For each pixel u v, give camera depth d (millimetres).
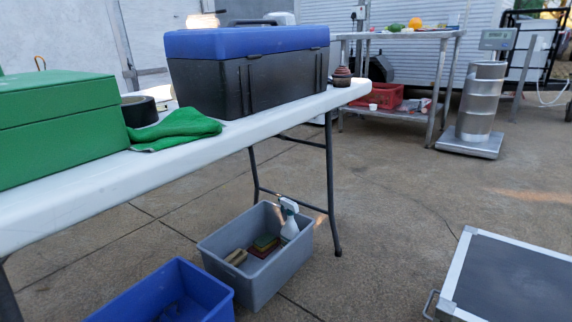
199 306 1080
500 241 839
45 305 1117
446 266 1212
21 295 1165
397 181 1881
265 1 5172
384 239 1380
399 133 2700
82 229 1550
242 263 1270
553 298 662
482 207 1583
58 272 1272
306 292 1122
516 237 1355
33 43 1691
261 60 644
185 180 2016
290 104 743
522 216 1497
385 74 3273
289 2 5665
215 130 528
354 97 939
